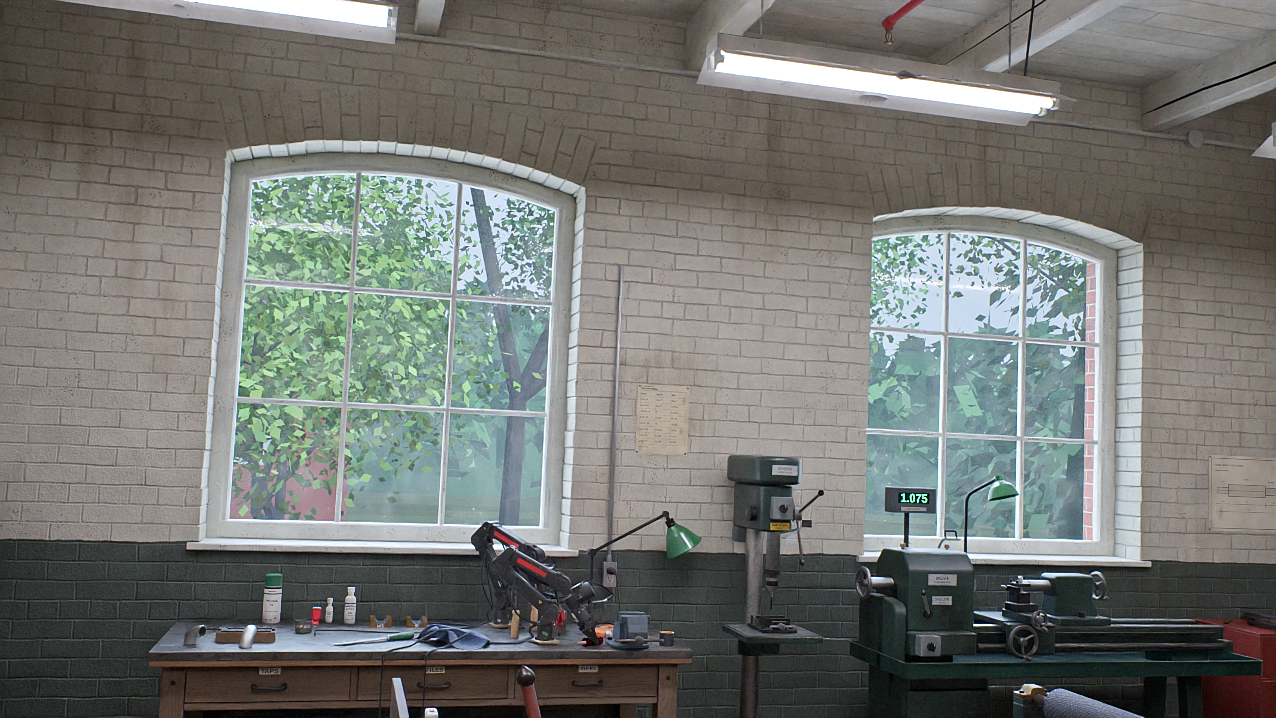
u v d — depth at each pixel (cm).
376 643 405.1
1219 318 575.9
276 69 463.8
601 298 493.1
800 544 469.2
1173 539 560.7
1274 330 584.3
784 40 523.2
